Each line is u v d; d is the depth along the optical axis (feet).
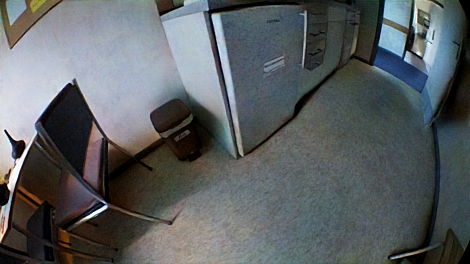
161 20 2.353
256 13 1.530
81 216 1.301
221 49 1.641
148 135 3.657
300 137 3.430
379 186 2.104
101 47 1.959
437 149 1.654
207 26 1.432
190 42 1.947
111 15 1.744
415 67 5.449
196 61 2.159
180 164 3.482
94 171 1.675
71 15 1.197
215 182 3.035
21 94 1.004
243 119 2.487
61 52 1.422
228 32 1.489
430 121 2.093
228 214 2.539
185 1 2.051
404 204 1.576
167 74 3.172
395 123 2.978
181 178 3.214
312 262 1.653
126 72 2.558
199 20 1.445
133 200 2.942
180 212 2.672
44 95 1.477
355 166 2.590
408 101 3.412
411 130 2.611
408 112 3.079
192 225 2.469
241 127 2.569
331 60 4.029
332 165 2.764
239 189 2.848
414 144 2.300
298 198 2.493
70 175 1.685
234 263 1.914
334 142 3.130
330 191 2.414
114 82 2.489
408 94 3.671
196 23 1.529
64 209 1.231
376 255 1.255
